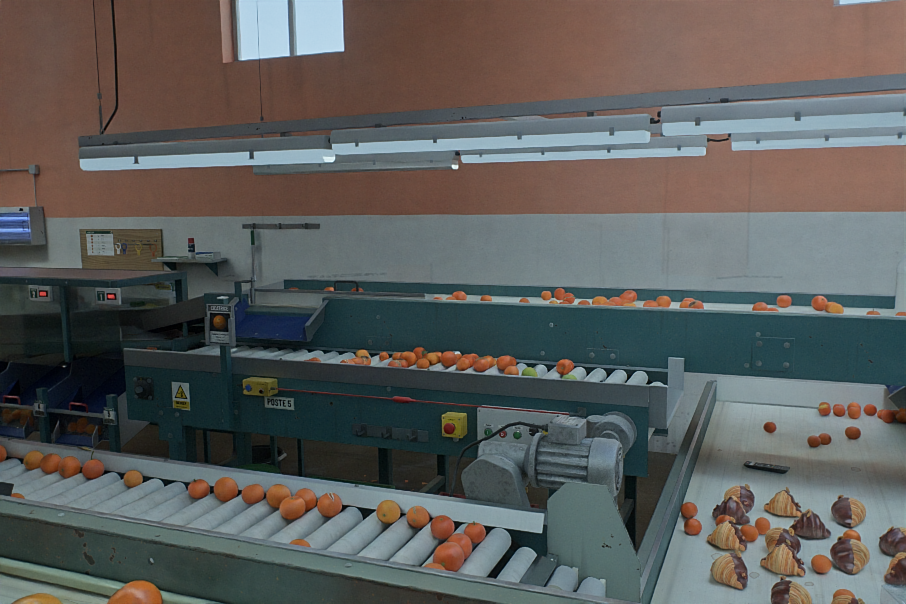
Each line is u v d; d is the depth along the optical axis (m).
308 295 3.661
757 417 3.997
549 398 2.682
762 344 2.901
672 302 3.625
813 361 2.849
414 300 3.421
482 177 5.773
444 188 5.891
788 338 2.867
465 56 5.712
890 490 2.998
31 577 1.044
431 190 5.931
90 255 7.208
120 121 6.925
